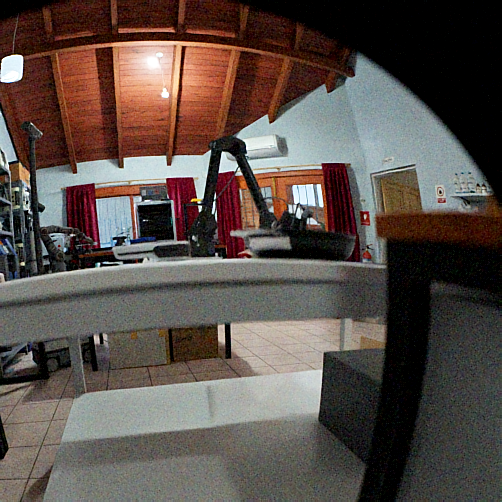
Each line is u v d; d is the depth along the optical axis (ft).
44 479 4.710
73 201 15.942
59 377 9.148
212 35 7.950
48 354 9.455
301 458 3.271
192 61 9.730
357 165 11.099
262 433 3.855
